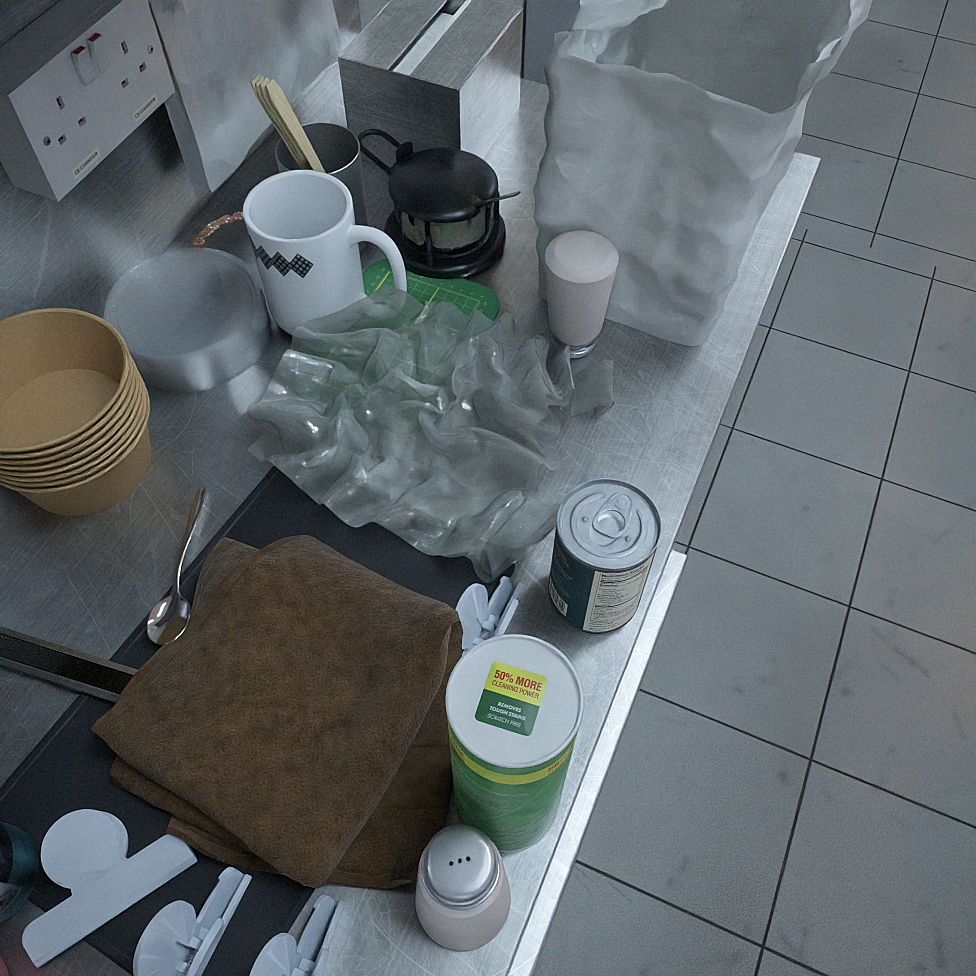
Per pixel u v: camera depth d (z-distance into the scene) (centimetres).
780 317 205.6
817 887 140.9
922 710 156.3
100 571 68.5
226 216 89.5
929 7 274.9
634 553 58.4
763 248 87.9
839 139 240.3
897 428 189.0
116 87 68.7
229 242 87.8
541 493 72.5
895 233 220.9
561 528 59.4
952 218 224.0
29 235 71.3
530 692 45.1
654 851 143.6
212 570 65.6
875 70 257.2
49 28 64.4
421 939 55.1
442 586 67.8
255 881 56.6
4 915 54.2
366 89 87.2
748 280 85.5
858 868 142.4
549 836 58.4
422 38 90.7
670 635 163.5
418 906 52.9
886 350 200.5
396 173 83.1
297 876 54.1
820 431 188.4
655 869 142.1
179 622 65.6
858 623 165.0
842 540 174.4
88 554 69.2
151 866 55.9
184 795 56.9
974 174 233.1
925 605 167.1
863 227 222.0
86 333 69.3
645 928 137.6
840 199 227.4
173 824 56.9
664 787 148.9
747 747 152.6
